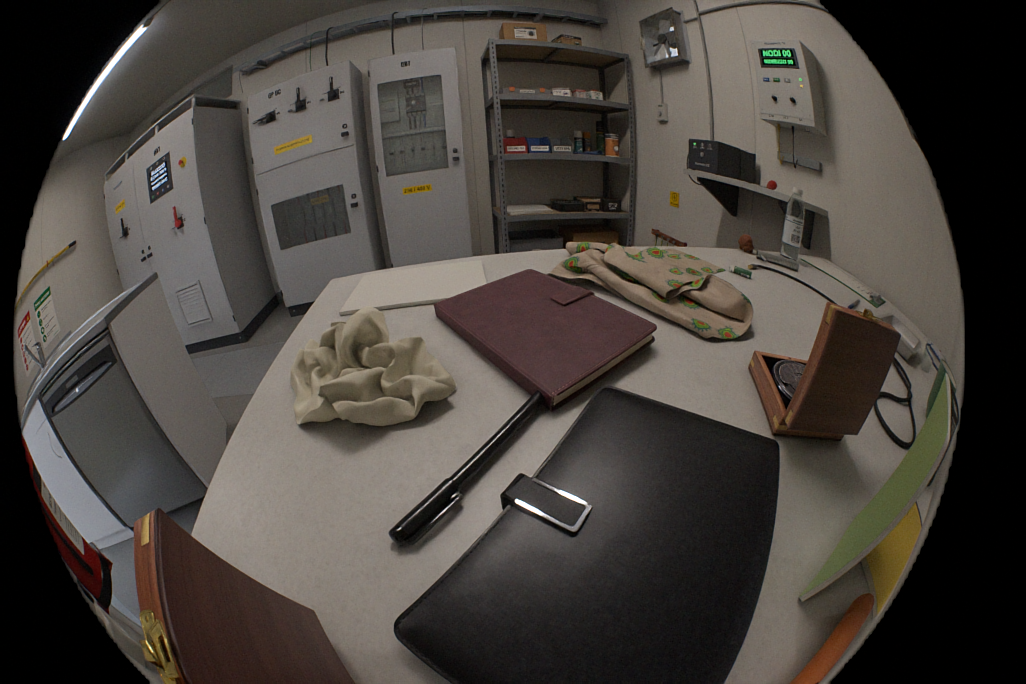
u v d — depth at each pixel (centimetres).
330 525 17.1
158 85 79.9
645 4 103.1
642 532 13.4
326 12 123.9
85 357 36.1
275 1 78.4
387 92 169.2
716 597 9.1
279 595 8.5
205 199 140.5
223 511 16.5
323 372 29.3
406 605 13.0
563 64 182.9
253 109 135.6
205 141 124.6
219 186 153.9
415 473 20.9
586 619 10.2
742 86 79.7
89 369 37.9
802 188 73.7
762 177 94.5
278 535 15.9
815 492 13.3
